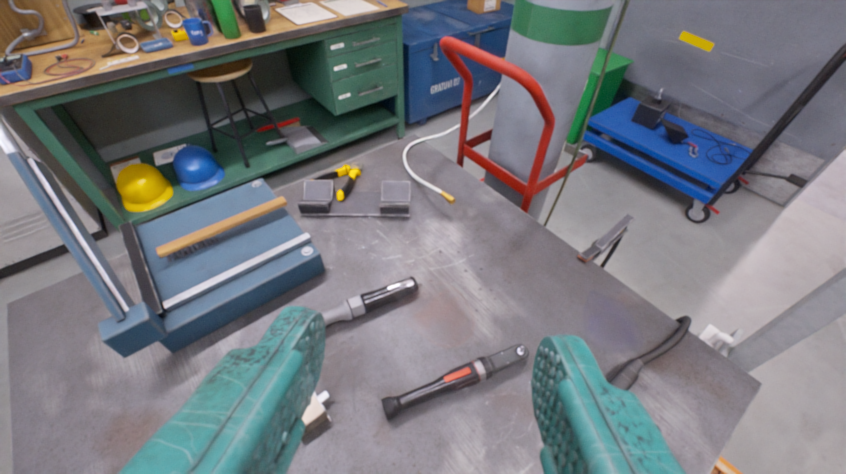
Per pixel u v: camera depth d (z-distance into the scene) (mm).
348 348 639
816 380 1478
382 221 856
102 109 1968
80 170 1520
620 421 75
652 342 659
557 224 2070
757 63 1999
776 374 1493
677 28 2215
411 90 2468
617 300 719
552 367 102
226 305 635
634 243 1983
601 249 810
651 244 1980
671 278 1824
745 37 1989
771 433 1338
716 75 2169
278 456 86
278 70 2437
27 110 1310
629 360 613
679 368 626
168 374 601
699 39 2154
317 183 890
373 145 2572
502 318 687
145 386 587
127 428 544
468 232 838
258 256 685
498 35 2675
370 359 627
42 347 627
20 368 601
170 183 1967
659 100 2167
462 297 717
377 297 674
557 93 892
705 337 751
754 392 600
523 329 672
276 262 691
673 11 2192
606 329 675
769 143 2004
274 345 89
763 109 2068
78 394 575
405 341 651
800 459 1279
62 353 621
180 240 684
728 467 1095
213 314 628
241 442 65
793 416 1380
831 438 1327
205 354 627
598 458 68
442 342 652
